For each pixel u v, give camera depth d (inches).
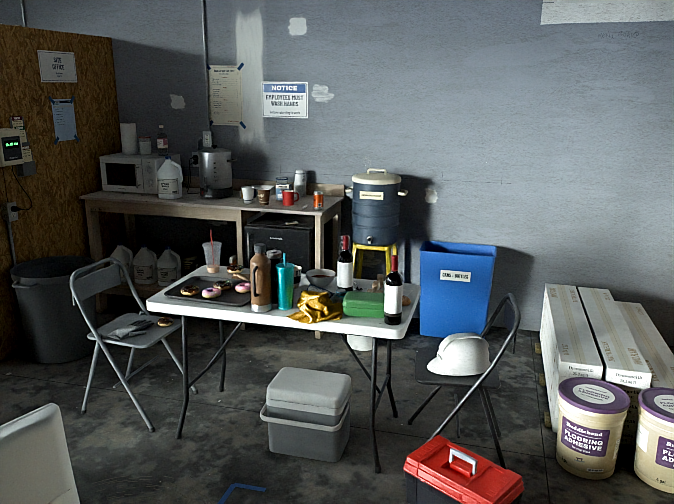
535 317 170.58
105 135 181.85
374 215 158.28
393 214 159.93
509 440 119.07
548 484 106.35
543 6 149.77
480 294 159.58
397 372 146.06
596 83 151.22
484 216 166.83
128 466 109.98
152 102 183.53
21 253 153.29
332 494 102.96
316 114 171.46
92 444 116.50
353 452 114.54
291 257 159.84
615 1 145.65
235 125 178.53
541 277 167.21
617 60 148.76
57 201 164.24
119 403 131.09
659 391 110.05
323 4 163.10
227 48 173.11
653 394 108.95
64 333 147.35
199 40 174.63
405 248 175.06
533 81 154.74
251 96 174.99
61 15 183.70
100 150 180.11
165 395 134.48
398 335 98.68
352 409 129.43
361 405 131.06
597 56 149.62
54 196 162.99
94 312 154.27
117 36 180.83
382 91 165.06
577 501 102.24
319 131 172.52
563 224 162.03
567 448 108.96
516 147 159.96
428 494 97.30
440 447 101.69
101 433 120.07
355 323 100.62
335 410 108.16
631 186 155.34
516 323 99.50
